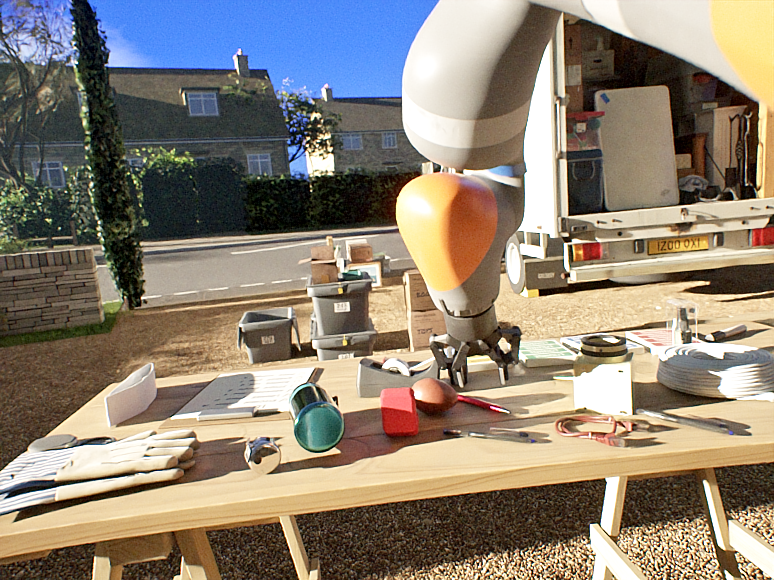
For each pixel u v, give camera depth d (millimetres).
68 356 5402
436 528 2083
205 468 865
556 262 6318
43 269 6806
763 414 907
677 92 5855
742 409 930
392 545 2000
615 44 6906
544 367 1221
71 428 1091
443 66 571
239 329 4481
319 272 3698
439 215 716
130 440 915
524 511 2148
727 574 1506
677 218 5218
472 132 601
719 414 917
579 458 801
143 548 774
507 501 2230
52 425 3543
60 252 6886
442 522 2116
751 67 262
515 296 6627
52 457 876
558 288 6959
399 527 2112
